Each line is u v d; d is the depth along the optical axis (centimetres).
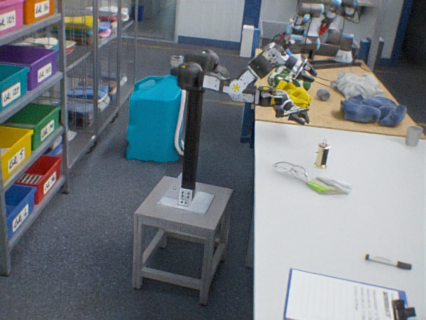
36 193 307.3
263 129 255.5
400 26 808.5
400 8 798.6
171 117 400.3
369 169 222.3
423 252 165.2
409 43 936.2
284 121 269.5
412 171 224.7
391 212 188.1
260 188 195.9
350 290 142.8
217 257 279.5
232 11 818.2
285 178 206.1
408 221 183.1
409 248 166.6
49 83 299.9
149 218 248.8
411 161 235.2
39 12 279.0
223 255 296.0
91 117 426.2
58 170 340.0
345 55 399.5
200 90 232.5
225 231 289.4
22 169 275.1
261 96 251.8
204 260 250.7
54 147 356.9
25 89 272.6
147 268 264.8
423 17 878.1
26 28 259.7
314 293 140.1
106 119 447.7
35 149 296.6
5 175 260.4
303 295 138.9
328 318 131.4
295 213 180.7
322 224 175.4
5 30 242.2
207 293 258.2
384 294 142.6
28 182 332.8
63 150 343.8
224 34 834.5
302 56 421.0
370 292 142.9
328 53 439.7
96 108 411.1
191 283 258.3
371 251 162.9
